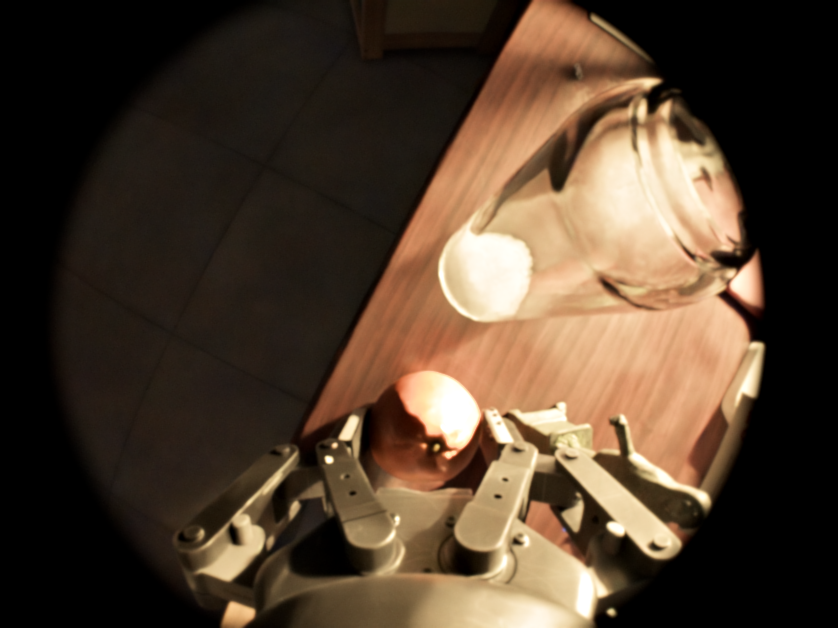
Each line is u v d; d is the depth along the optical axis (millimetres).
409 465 141
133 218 894
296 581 65
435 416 142
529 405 199
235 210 938
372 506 81
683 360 217
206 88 930
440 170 195
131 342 887
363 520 76
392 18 859
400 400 150
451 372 193
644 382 212
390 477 187
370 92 1001
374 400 187
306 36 977
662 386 214
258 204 948
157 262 903
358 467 103
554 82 209
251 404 932
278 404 942
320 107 979
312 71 978
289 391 947
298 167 966
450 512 89
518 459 114
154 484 883
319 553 74
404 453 141
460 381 194
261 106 954
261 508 97
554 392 202
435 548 76
